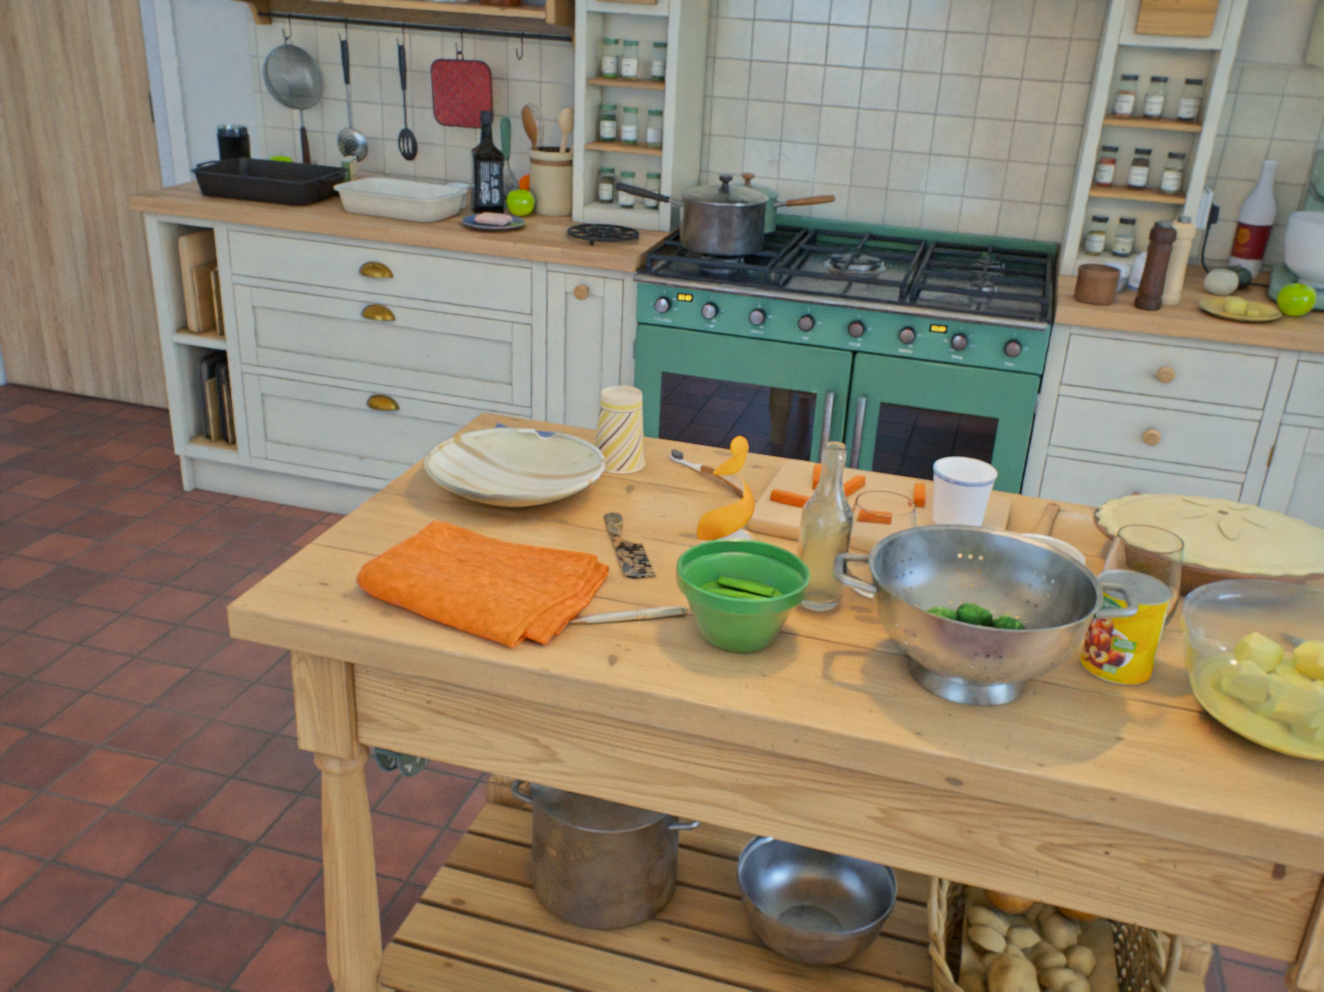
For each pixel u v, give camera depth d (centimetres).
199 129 394.1
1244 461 284.0
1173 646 142.0
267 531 357.3
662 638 137.8
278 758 260.1
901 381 295.8
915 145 332.6
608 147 327.6
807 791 132.9
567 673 130.2
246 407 359.0
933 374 292.9
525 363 327.4
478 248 314.2
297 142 385.0
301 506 373.4
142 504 369.8
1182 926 125.9
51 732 265.1
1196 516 154.0
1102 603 132.4
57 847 232.8
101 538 348.4
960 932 191.0
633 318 313.6
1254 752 123.5
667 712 127.9
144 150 403.1
